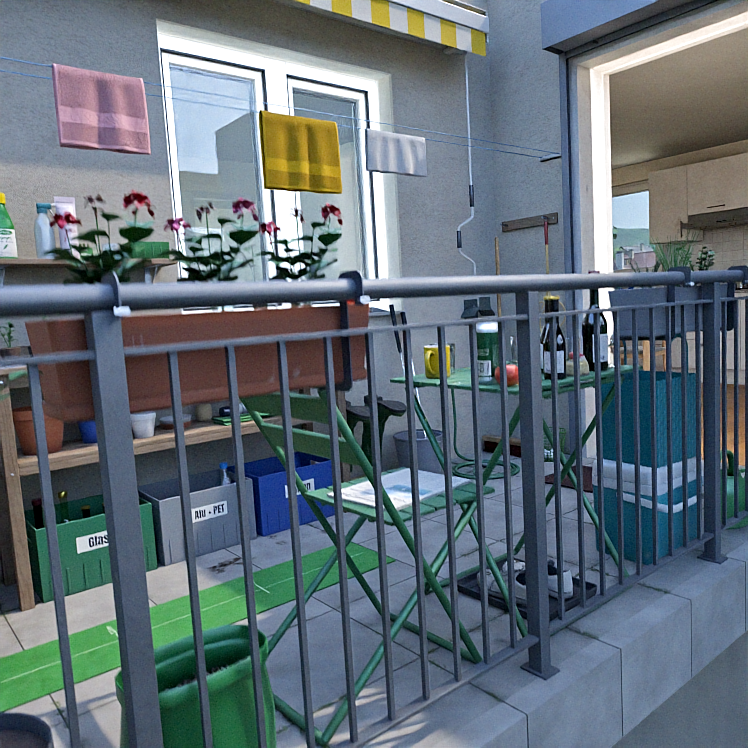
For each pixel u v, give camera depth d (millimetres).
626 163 7307
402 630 1900
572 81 3584
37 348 1018
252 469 3053
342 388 1277
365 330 1232
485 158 4033
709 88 4743
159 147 2747
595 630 1835
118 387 942
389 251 3700
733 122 5767
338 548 1233
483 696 1559
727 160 6300
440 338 1376
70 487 2582
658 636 1860
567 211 3643
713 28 3171
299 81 3344
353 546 2583
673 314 2054
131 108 2169
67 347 950
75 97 2052
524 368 1563
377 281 1245
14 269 2424
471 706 1523
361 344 1300
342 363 1276
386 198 3669
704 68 4305
